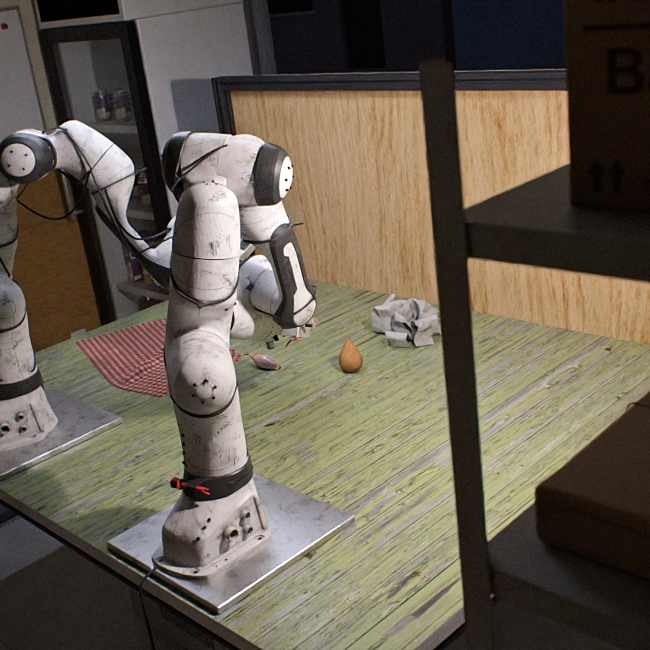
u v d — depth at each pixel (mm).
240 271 1895
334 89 2655
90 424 2204
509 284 2505
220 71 3709
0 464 2067
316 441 2019
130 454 2068
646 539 774
